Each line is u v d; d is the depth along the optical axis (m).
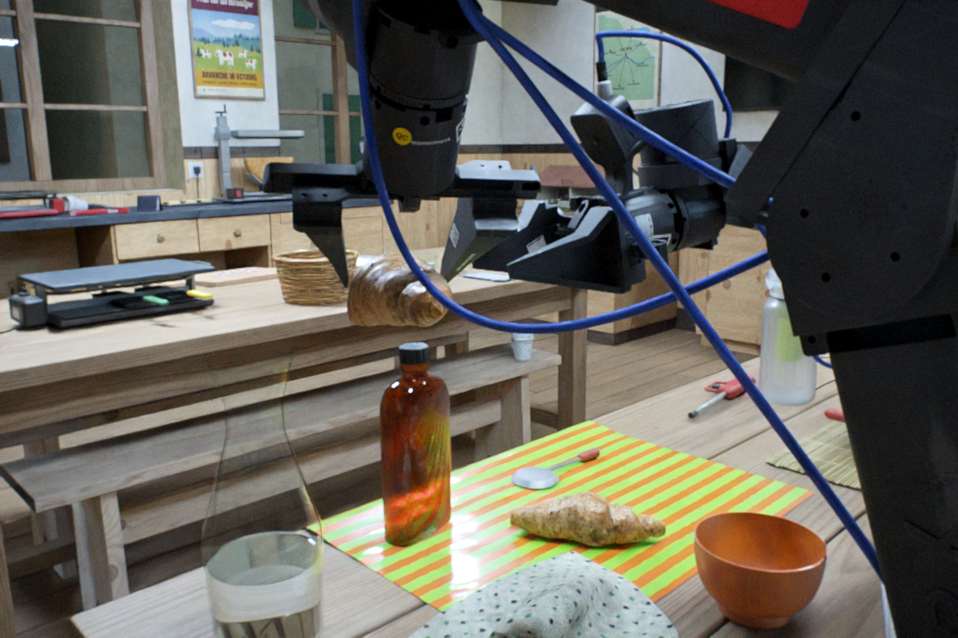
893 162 0.251
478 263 0.613
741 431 1.210
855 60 0.253
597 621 0.705
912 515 0.279
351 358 2.839
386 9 0.411
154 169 4.607
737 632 0.711
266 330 1.977
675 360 4.493
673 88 5.019
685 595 0.770
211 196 4.599
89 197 4.145
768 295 4.398
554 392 3.924
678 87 4.993
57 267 4.070
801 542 0.758
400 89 0.429
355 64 0.447
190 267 2.161
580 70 5.513
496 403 2.833
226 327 1.950
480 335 5.124
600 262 0.585
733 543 0.787
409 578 0.804
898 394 0.276
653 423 1.248
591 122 0.601
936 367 0.267
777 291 1.301
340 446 2.393
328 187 0.485
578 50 5.501
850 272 0.265
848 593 0.770
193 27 4.379
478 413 2.778
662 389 3.954
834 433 1.182
